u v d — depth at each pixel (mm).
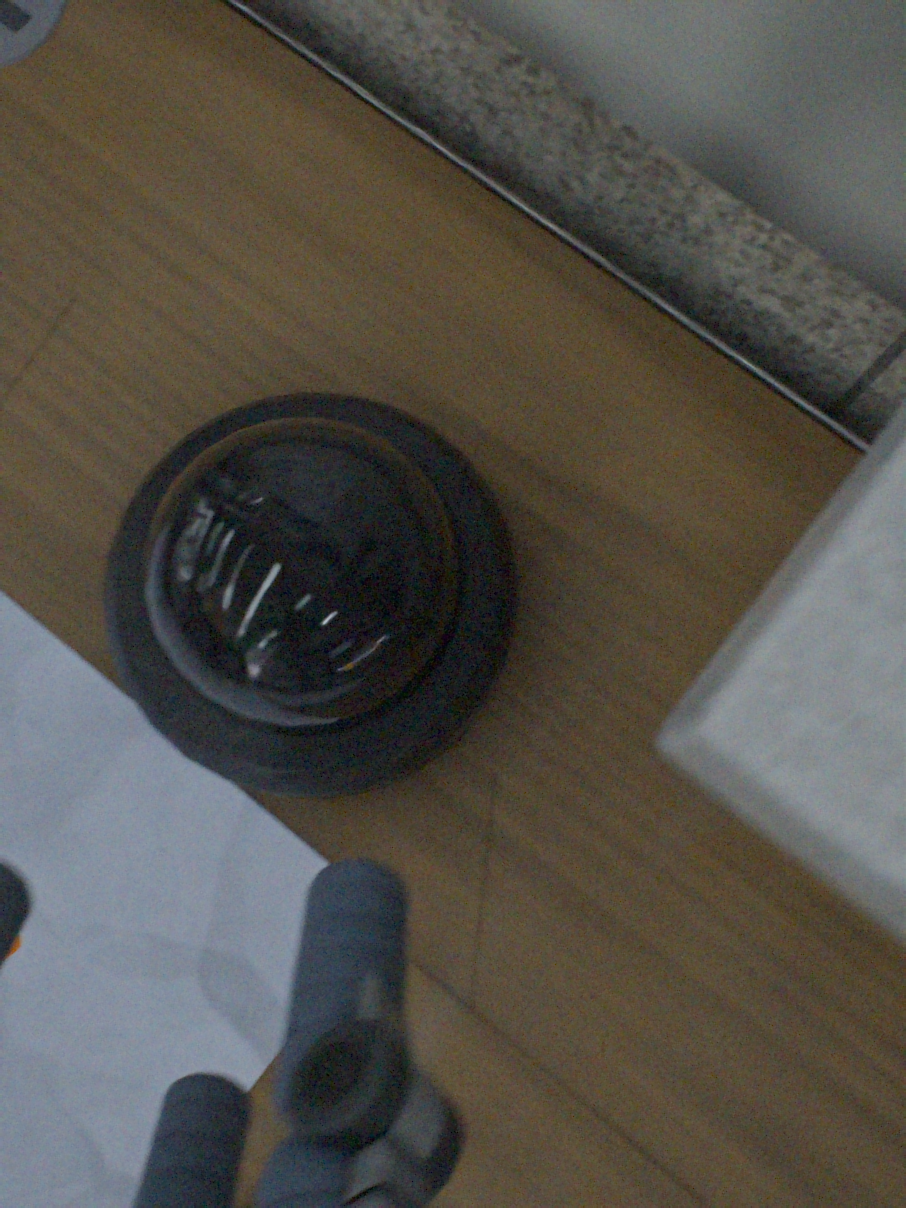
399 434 270
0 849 286
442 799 290
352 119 334
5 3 341
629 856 287
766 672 78
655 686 297
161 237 325
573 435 312
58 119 334
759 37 216
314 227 326
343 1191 110
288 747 253
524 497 308
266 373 316
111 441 311
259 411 272
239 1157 174
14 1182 269
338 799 290
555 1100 274
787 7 206
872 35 199
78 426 312
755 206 259
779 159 241
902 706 77
